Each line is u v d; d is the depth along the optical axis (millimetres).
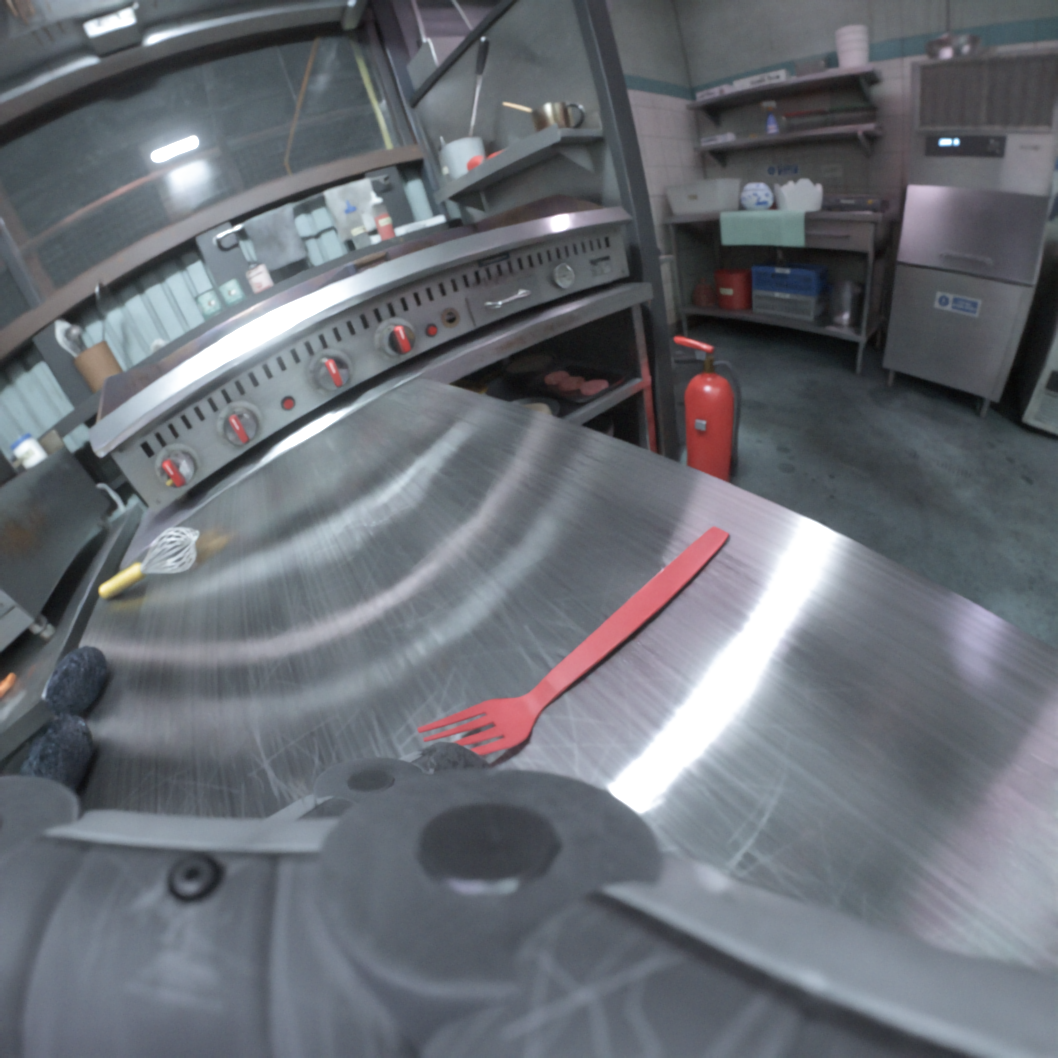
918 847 80
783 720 139
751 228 1600
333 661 232
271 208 1083
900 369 1359
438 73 879
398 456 429
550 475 323
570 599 225
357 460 456
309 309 537
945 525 851
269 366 567
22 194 1464
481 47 642
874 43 788
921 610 146
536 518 286
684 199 1824
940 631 134
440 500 337
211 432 550
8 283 2281
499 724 169
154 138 2011
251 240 1018
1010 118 490
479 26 658
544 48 622
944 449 1069
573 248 789
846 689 137
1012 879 54
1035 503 746
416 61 900
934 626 137
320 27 751
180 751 196
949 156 747
